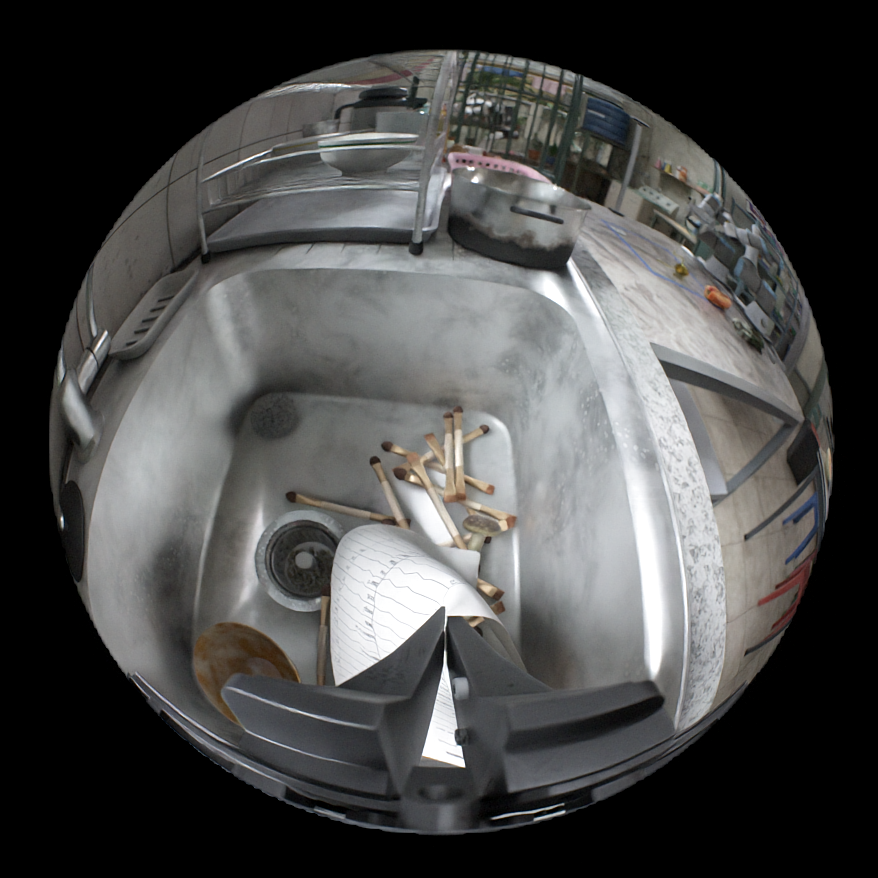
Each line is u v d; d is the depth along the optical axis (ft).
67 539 0.283
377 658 0.516
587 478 0.818
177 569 0.805
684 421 0.814
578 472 0.868
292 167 1.116
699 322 1.884
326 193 1.500
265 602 0.948
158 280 0.890
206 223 1.079
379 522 1.178
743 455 4.785
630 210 7.600
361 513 1.154
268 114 0.893
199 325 0.893
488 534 1.069
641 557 0.563
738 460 4.673
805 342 4.500
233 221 1.122
